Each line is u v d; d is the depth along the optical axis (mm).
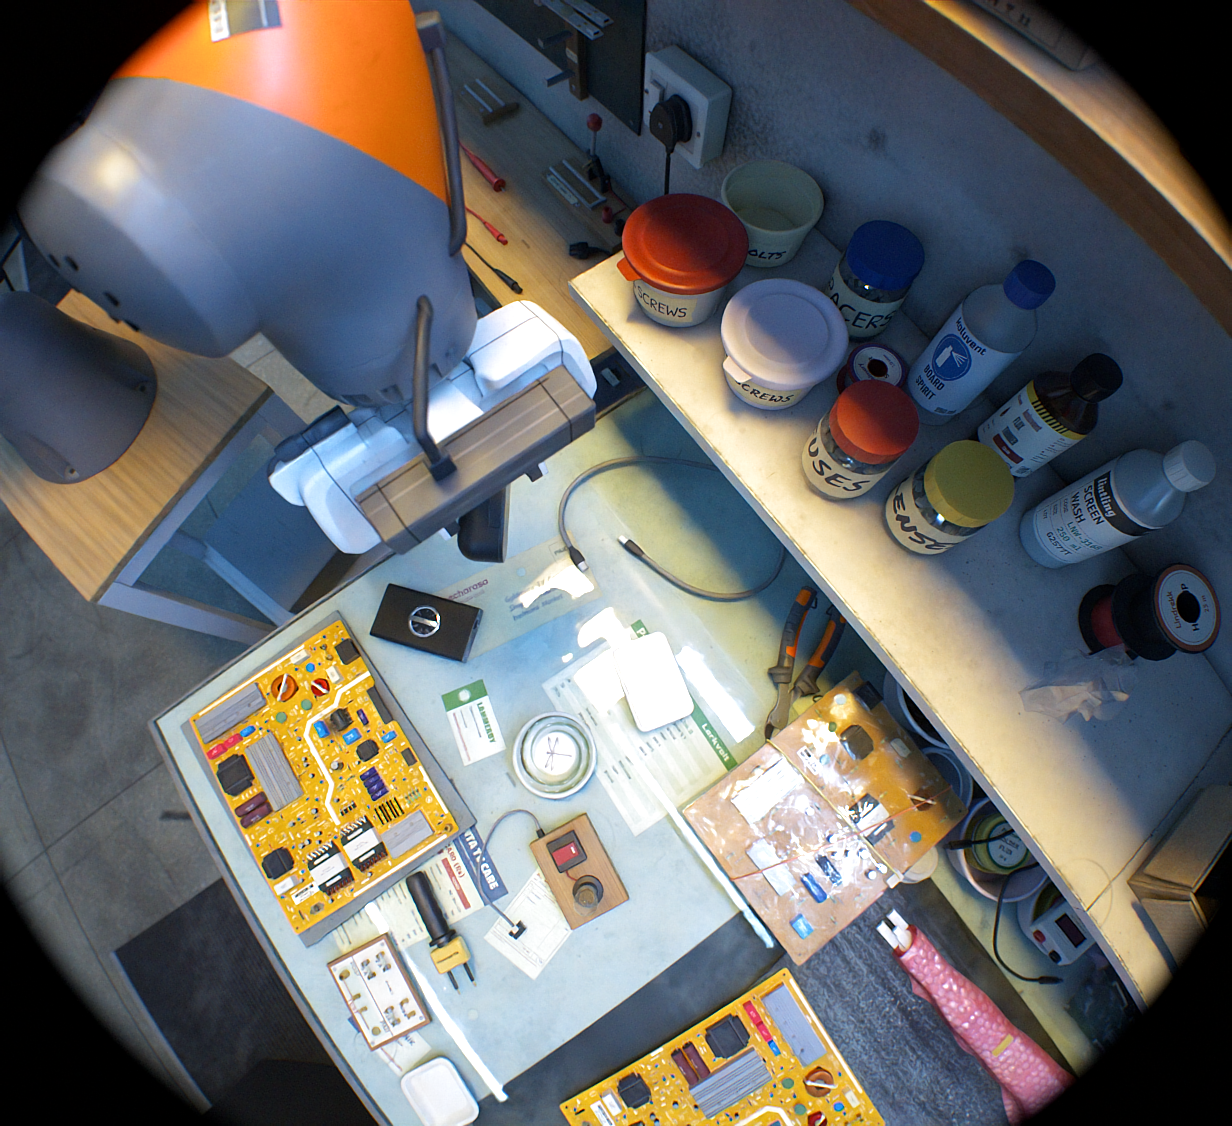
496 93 908
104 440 750
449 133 235
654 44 618
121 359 761
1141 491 393
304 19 164
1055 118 179
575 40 696
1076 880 432
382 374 277
